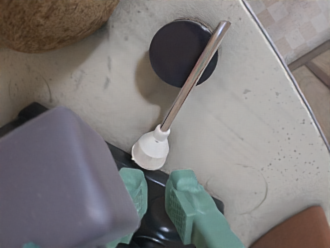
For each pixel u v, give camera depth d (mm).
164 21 265
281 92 271
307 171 295
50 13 186
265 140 291
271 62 263
